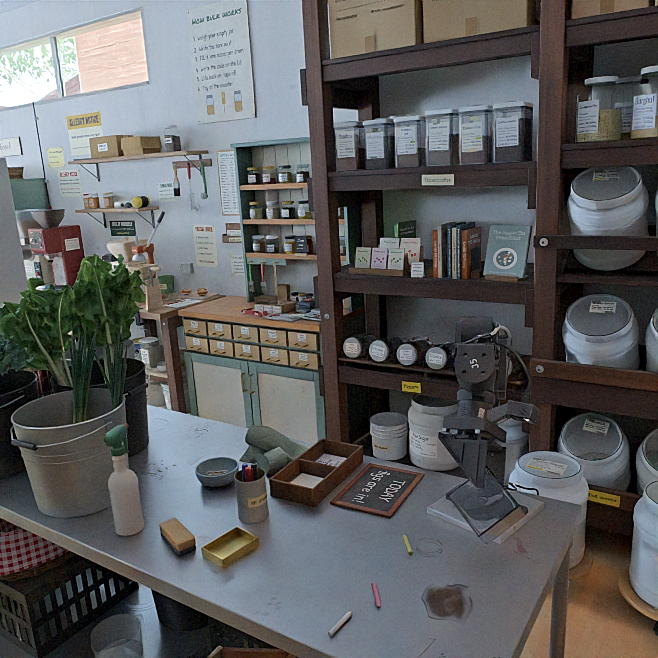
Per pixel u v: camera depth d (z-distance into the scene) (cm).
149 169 446.6
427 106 324.1
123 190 467.0
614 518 260.9
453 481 163.2
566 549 136.9
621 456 258.4
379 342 305.8
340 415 331.4
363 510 150.8
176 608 198.2
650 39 263.6
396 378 307.1
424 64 261.7
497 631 110.2
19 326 172.6
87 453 152.0
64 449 149.4
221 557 135.7
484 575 125.4
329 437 338.2
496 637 108.8
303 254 370.6
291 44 359.0
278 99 372.9
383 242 316.0
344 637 110.9
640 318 292.5
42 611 191.8
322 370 330.0
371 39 272.5
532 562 128.5
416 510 150.5
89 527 150.9
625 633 227.0
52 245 467.3
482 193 319.4
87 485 154.1
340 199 328.3
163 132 430.5
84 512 155.8
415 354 295.6
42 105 495.4
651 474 248.5
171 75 414.2
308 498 154.6
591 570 263.0
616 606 241.0
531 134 259.1
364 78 320.7
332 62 284.0
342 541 139.7
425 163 282.9
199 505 158.3
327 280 314.0
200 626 201.9
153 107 430.0
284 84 368.1
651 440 257.6
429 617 114.6
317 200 305.8
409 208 343.6
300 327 341.7
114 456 143.5
